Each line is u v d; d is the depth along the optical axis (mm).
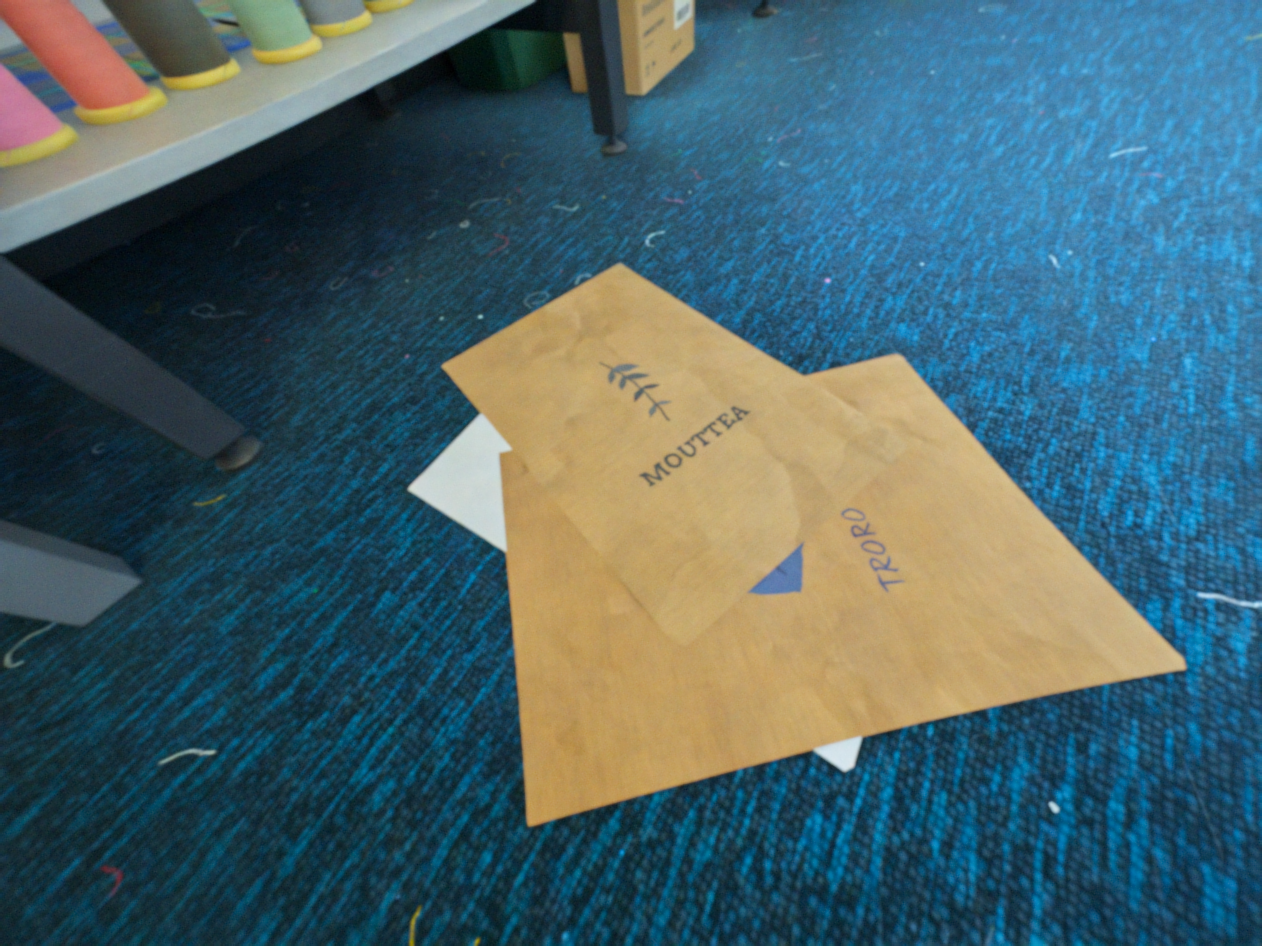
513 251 589
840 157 617
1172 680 259
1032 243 470
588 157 716
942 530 315
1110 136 553
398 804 267
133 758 302
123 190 344
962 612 286
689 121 742
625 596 316
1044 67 669
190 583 369
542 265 562
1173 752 243
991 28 768
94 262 703
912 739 255
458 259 595
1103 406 356
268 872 260
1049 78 650
